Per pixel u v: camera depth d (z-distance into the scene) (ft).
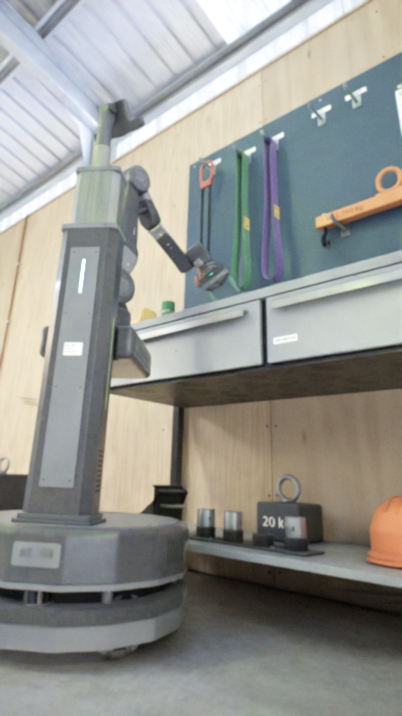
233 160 7.954
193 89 10.789
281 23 9.190
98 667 3.015
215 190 8.050
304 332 4.180
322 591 5.082
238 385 5.210
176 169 9.060
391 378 4.569
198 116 9.069
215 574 6.022
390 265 3.839
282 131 7.368
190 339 5.118
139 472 7.451
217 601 4.779
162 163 9.448
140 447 7.594
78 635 2.982
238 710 2.527
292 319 4.304
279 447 5.914
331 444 5.473
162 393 5.902
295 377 4.699
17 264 12.612
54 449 3.538
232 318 4.796
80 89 11.993
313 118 7.009
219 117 8.619
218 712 2.496
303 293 4.303
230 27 10.171
